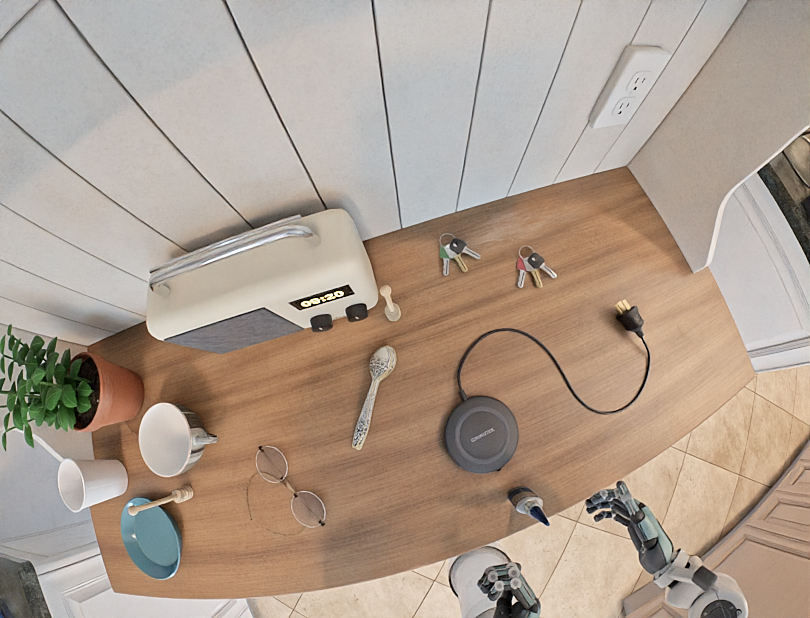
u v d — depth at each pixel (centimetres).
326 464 34.8
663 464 102.6
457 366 38.4
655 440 33.6
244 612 77.4
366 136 26.8
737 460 98.0
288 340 40.2
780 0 12.6
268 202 30.2
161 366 39.3
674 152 37.7
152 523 30.9
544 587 90.0
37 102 10.4
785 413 101.3
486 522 31.9
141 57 12.8
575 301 40.6
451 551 30.9
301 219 28.8
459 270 42.8
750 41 18.9
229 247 23.8
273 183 28.0
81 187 17.9
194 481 33.8
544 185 46.7
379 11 16.6
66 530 55.6
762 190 48.9
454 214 45.9
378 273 43.0
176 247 30.3
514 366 38.1
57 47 8.8
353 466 34.7
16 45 6.7
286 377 38.6
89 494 25.3
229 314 26.9
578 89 28.2
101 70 11.9
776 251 49.6
